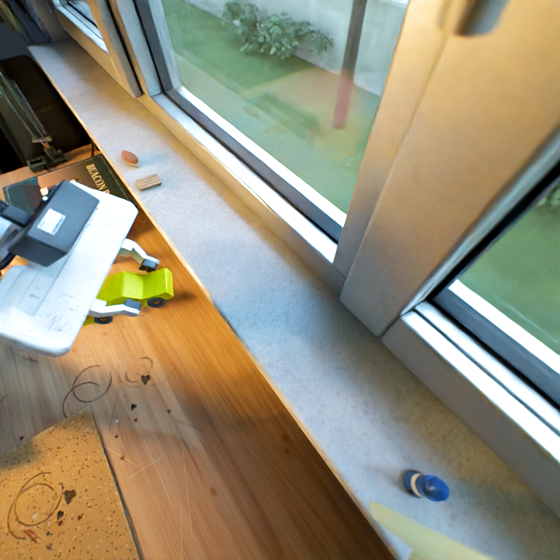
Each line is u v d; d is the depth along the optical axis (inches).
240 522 17.37
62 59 33.42
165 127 24.86
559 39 3.88
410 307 10.30
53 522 17.61
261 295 15.58
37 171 36.51
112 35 21.00
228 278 16.25
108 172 32.29
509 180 5.25
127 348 23.54
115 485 18.51
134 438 20.01
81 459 19.35
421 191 6.83
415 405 12.38
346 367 13.35
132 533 17.28
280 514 17.50
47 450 19.71
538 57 4.13
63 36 36.48
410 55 6.29
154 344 23.64
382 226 8.52
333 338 14.13
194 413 20.72
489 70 4.64
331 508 17.56
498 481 10.87
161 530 17.31
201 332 24.05
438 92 5.41
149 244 29.44
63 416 20.94
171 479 18.66
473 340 9.89
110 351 23.46
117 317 25.10
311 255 15.29
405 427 11.95
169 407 21.00
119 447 19.74
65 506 18.01
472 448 11.47
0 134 59.15
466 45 4.71
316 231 15.34
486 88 4.80
